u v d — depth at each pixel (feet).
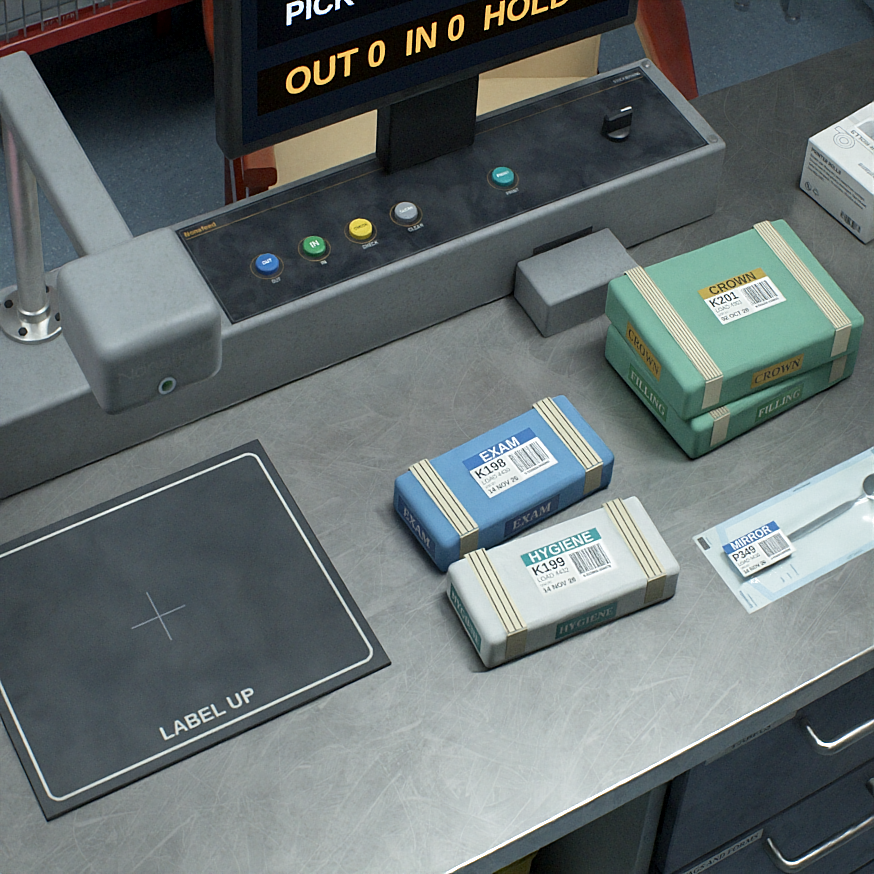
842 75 7.363
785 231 6.356
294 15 5.726
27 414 5.653
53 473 5.849
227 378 6.006
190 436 6.010
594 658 5.564
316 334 6.099
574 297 6.312
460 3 6.043
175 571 5.659
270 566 5.692
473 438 5.912
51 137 5.127
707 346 5.993
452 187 6.365
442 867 5.105
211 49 8.606
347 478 5.939
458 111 6.380
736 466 6.057
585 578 5.582
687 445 6.040
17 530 5.737
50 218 11.101
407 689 5.461
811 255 6.291
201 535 5.749
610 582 5.583
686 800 5.649
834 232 6.780
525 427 5.942
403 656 5.532
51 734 5.276
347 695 5.437
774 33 12.618
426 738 5.361
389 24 5.943
